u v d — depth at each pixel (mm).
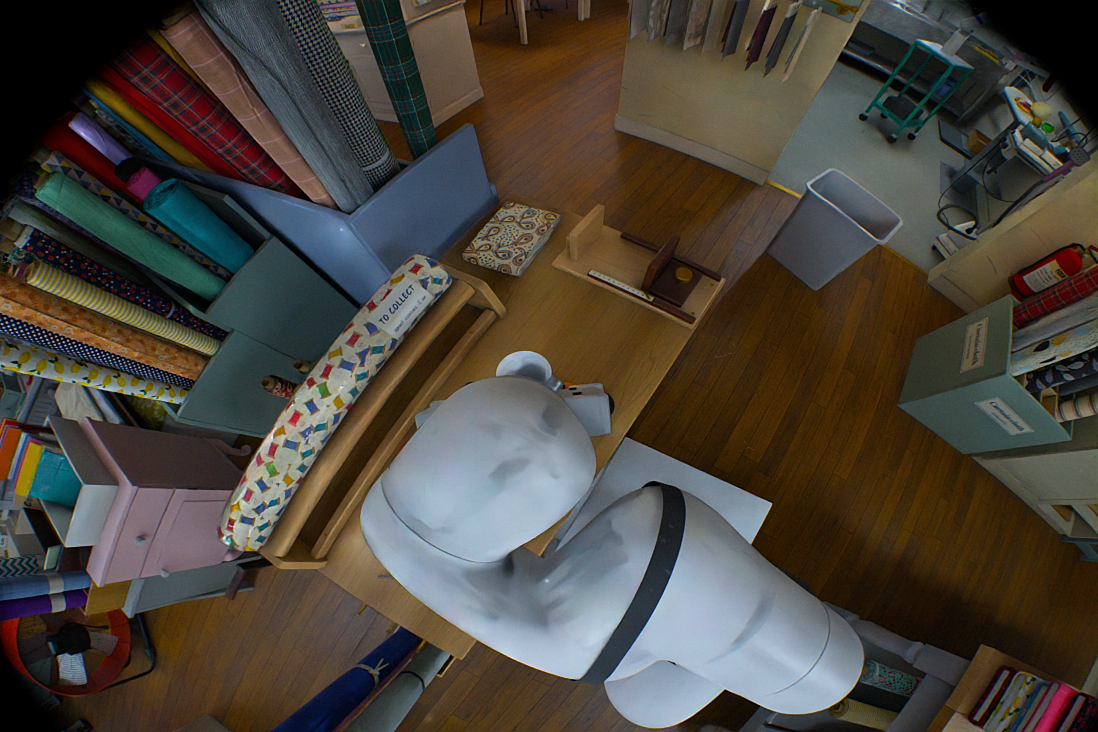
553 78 1954
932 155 1933
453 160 608
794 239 1436
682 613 144
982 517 1386
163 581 842
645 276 643
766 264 1627
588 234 660
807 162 1804
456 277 602
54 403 847
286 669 1247
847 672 151
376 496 159
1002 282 1290
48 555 462
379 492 159
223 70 213
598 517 184
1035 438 1010
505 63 2015
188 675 1198
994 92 1650
